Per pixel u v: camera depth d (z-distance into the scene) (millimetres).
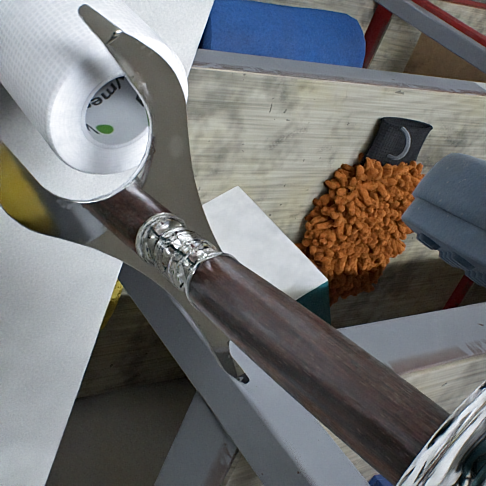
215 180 878
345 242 1002
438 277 1323
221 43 1197
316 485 360
